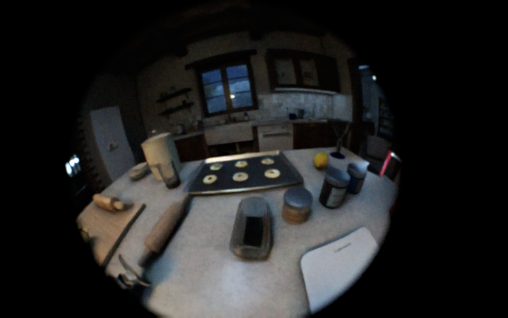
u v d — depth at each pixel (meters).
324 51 1.219
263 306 0.080
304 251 0.146
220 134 1.817
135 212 0.268
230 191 0.323
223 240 0.203
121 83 1.457
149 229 0.232
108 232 0.178
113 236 0.171
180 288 0.110
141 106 2.222
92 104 0.873
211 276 0.136
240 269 0.145
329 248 0.119
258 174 0.403
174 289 0.106
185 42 1.359
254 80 1.907
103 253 0.111
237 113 2.214
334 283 0.064
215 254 0.176
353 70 0.820
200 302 0.091
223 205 0.297
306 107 1.973
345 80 1.124
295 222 0.198
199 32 1.200
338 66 1.108
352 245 0.100
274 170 0.392
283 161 0.459
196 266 0.154
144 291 0.085
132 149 2.128
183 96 2.117
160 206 0.317
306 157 0.458
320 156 0.342
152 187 0.435
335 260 0.096
